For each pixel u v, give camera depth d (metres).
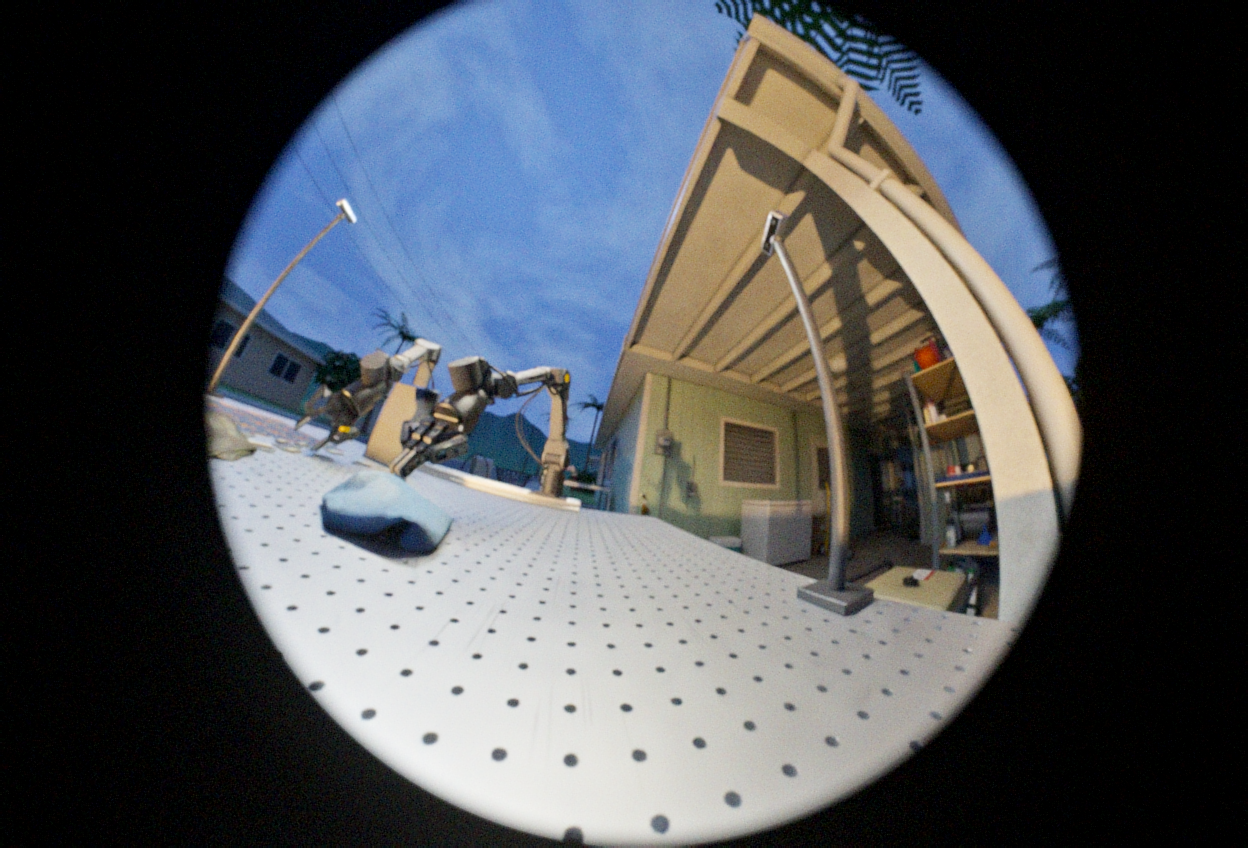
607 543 0.367
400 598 0.075
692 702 0.060
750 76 0.477
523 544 0.268
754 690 0.063
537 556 0.236
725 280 1.806
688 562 0.303
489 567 0.168
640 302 2.190
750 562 0.301
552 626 0.111
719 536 2.777
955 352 0.230
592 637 0.108
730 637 0.114
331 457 0.237
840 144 0.465
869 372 2.332
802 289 0.282
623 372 3.418
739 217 1.268
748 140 0.790
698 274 1.814
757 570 0.263
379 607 0.059
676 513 2.754
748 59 0.372
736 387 3.381
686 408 3.293
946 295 0.239
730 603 0.169
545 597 0.147
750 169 0.946
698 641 0.112
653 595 0.185
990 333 0.160
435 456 0.239
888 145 0.465
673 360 2.936
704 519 2.812
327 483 0.151
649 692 0.066
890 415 3.449
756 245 1.363
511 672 0.062
